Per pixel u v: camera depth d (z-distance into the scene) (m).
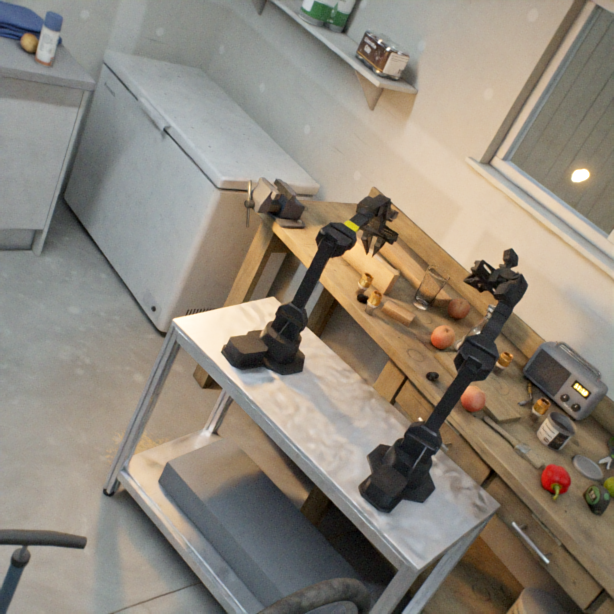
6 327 3.407
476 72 3.217
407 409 2.752
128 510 2.899
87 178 4.151
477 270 2.422
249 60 4.210
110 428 3.183
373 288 3.007
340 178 3.776
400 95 3.497
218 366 2.453
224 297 3.839
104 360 3.490
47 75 3.303
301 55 3.929
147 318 3.860
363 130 3.659
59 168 3.655
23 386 3.175
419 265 3.352
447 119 3.325
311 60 3.881
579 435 2.759
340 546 3.186
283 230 3.089
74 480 2.908
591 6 2.938
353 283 2.973
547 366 2.846
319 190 3.880
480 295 3.216
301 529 2.809
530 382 2.922
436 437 2.288
